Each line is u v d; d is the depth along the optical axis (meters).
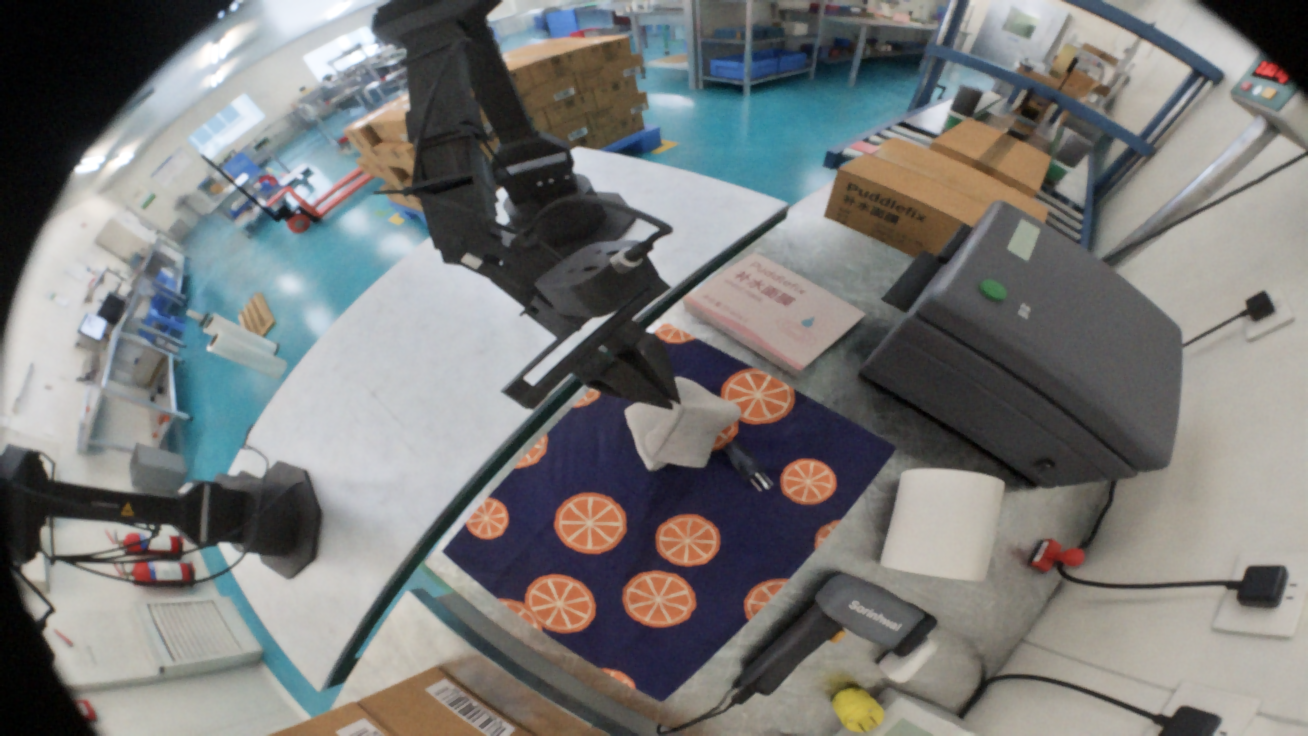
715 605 0.345
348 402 0.418
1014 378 0.260
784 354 0.392
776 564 0.356
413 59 0.102
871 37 2.136
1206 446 0.246
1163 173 0.450
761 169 1.539
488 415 0.410
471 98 0.145
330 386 0.427
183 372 1.342
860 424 0.395
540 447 0.389
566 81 0.931
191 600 0.686
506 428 0.405
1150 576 0.237
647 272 0.178
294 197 1.390
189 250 2.110
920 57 2.694
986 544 0.271
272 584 0.339
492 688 0.314
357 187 1.643
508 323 0.444
